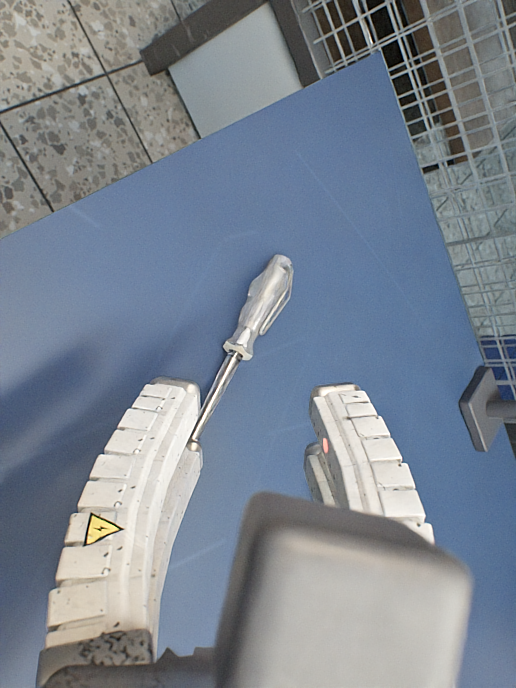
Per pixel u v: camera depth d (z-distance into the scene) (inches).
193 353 12.49
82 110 41.68
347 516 2.82
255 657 2.23
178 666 5.05
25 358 9.91
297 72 39.48
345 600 2.27
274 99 41.74
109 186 11.24
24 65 38.80
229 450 13.08
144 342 11.62
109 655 5.11
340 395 8.43
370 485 6.99
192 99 46.18
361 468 7.23
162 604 11.61
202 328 12.71
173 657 5.22
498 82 51.70
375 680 2.25
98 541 6.21
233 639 2.31
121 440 7.50
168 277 12.13
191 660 5.18
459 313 21.43
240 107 43.89
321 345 15.61
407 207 19.16
